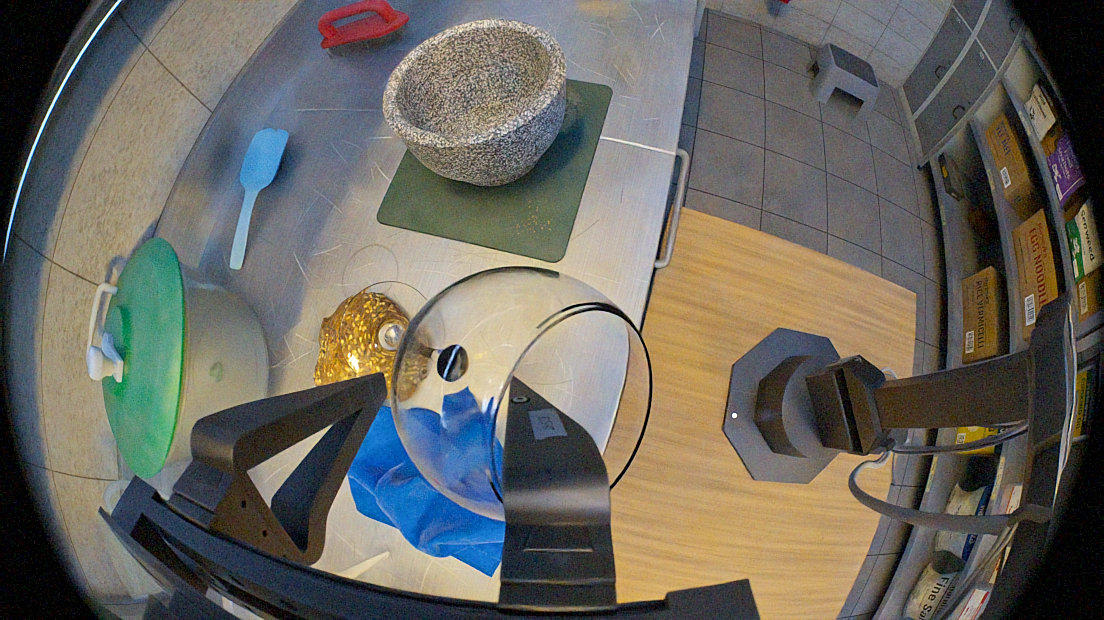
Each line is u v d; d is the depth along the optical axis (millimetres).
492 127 285
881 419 266
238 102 415
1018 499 320
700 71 1491
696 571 420
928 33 886
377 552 335
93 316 206
